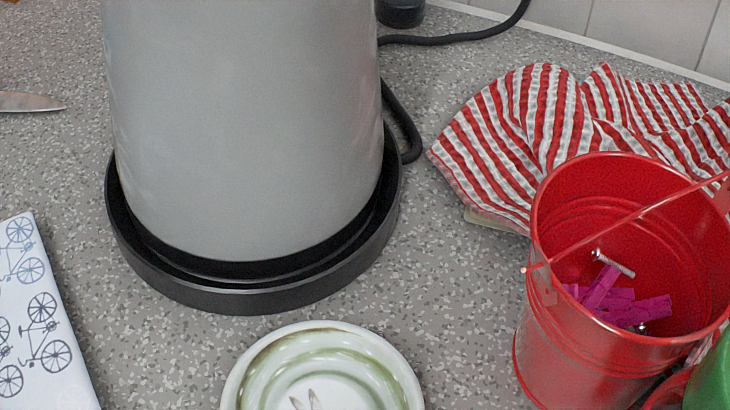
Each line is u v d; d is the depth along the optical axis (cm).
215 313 38.0
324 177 34.6
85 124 47.6
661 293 35.2
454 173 43.6
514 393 35.6
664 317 35.0
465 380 36.1
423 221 42.9
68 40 54.1
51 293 36.5
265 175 32.9
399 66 52.4
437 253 41.3
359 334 35.1
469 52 53.9
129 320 37.7
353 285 39.8
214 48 28.3
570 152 41.3
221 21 27.5
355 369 35.2
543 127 43.2
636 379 29.5
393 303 39.1
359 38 32.0
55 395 32.6
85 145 46.3
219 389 35.3
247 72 29.2
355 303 39.0
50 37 54.4
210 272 37.3
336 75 31.3
